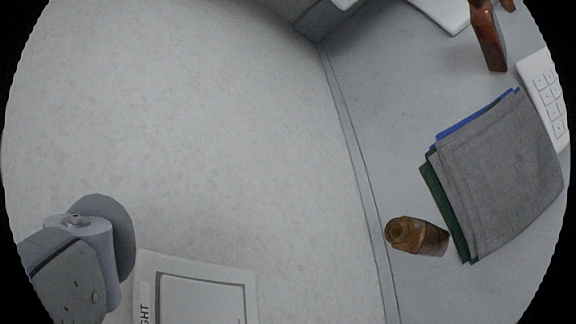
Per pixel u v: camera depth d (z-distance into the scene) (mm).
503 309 146
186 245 152
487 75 245
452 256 223
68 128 124
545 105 157
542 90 163
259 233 198
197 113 214
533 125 174
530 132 177
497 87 231
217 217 179
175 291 118
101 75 158
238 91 270
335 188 309
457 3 283
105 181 132
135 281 111
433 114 296
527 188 168
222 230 177
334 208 287
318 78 456
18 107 90
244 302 148
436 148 269
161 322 104
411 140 311
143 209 143
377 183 329
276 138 276
